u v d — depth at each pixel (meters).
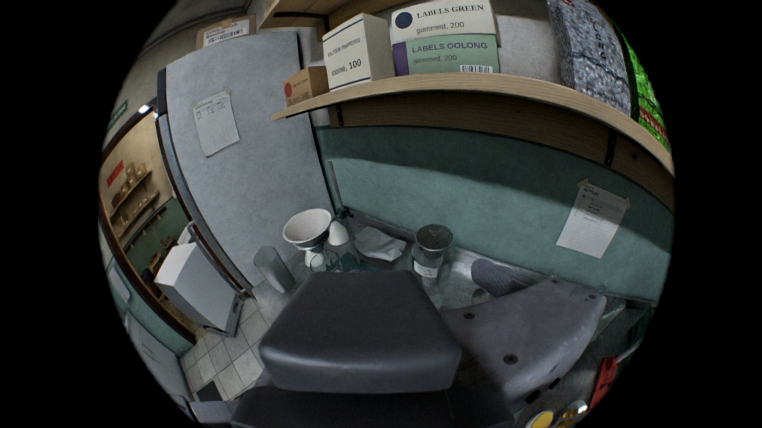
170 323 0.488
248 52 0.372
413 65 0.235
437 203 0.567
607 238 0.221
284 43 0.467
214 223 0.465
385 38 0.288
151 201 0.988
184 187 0.342
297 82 0.407
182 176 0.330
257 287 0.571
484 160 0.408
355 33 0.259
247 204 0.576
